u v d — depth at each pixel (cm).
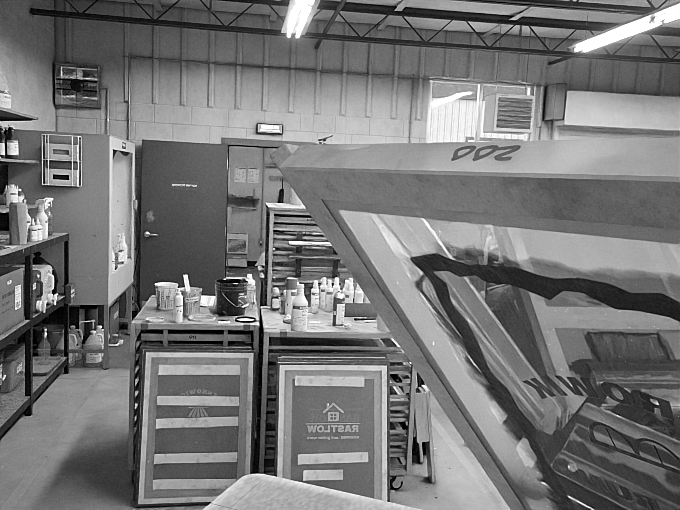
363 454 337.9
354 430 339.2
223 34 738.6
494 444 82.6
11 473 373.3
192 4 692.0
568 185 41.3
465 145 49.8
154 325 354.7
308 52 753.9
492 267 53.7
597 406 59.3
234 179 1222.4
